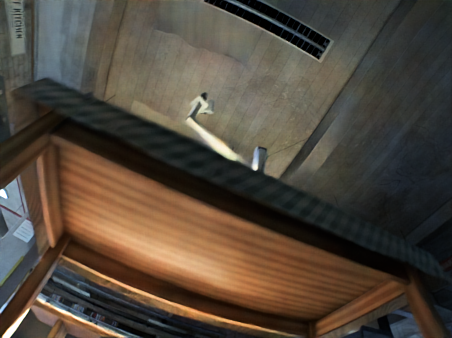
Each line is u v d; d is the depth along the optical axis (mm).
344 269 832
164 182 591
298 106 3082
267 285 947
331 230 592
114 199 765
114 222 837
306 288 934
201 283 1000
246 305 1080
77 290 6632
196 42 2776
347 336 1540
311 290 941
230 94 3122
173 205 740
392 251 647
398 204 3758
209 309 1017
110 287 989
